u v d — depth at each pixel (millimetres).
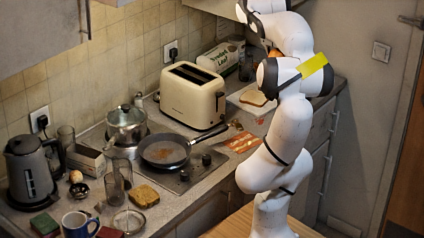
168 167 2094
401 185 2777
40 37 1564
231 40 2746
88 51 2156
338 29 2646
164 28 2472
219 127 2199
